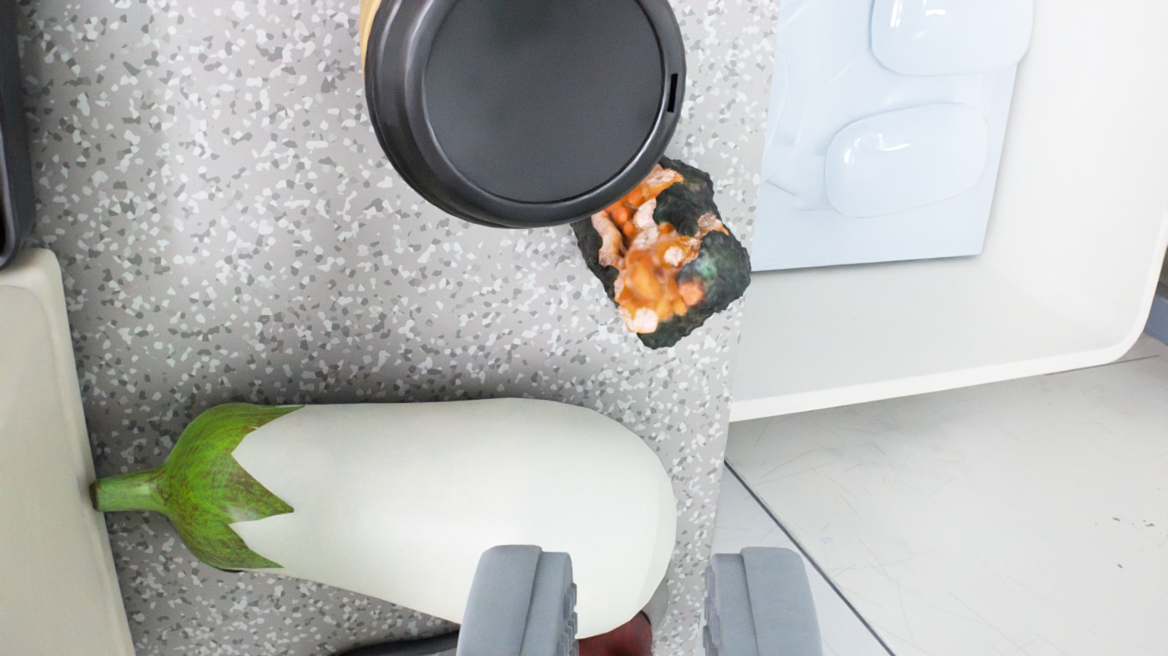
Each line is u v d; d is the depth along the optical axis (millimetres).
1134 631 586
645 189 284
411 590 277
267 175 277
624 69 189
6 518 174
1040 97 912
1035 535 687
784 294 883
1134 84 804
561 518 274
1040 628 590
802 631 95
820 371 750
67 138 252
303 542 267
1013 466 778
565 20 182
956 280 950
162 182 266
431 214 299
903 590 624
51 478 219
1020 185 952
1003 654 567
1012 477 762
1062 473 770
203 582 321
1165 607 609
